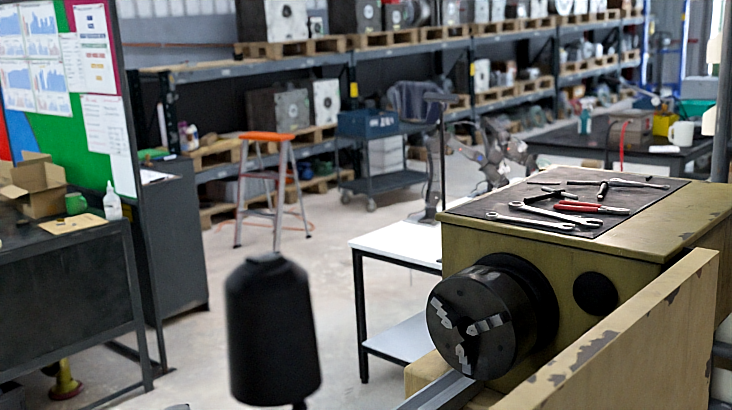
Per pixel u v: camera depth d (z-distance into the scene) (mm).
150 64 6521
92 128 3687
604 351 1093
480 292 1560
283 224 6358
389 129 6540
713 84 6176
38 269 3114
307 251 5599
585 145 4621
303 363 743
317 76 7883
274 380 731
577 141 4765
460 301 1605
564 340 1652
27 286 3090
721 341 3110
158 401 3520
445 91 8746
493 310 1547
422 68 9305
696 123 5125
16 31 4026
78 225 3298
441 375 1876
